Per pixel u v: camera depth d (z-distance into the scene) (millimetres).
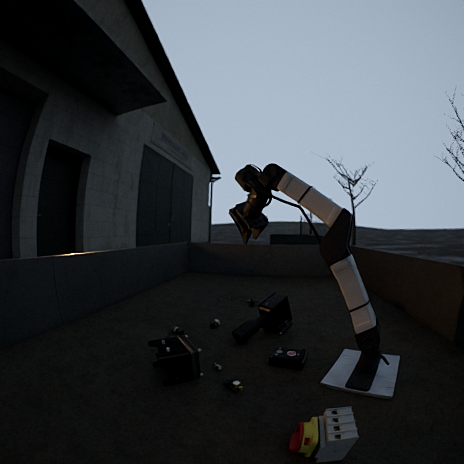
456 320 358
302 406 321
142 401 305
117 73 1849
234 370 494
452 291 421
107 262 876
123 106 2714
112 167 3140
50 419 127
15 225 1373
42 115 1411
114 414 231
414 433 123
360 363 395
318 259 1779
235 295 1266
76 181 2549
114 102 2527
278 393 382
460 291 376
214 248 1915
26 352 270
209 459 172
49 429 104
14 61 637
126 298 1005
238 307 1051
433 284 550
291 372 472
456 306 379
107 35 1130
